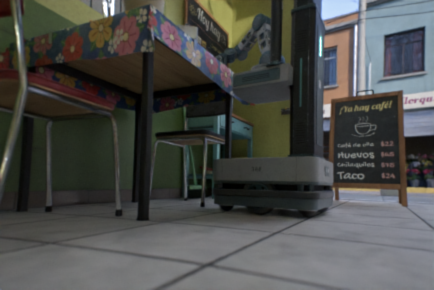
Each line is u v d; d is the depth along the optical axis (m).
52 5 1.717
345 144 2.551
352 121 2.583
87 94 1.090
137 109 2.043
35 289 0.403
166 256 0.565
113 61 1.524
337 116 2.653
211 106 2.175
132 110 2.099
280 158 1.276
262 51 1.764
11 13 0.897
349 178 2.458
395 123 2.435
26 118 1.415
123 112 2.133
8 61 1.426
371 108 2.549
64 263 0.522
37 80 0.931
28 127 1.417
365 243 0.751
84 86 1.762
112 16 1.148
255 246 0.666
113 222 1.027
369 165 2.423
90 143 1.888
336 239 0.788
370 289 0.422
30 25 1.608
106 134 1.997
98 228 0.898
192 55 1.287
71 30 1.247
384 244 0.750
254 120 3.551
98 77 1.763
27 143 1.411
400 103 2.459
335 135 2.610
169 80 1.771
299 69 1.374
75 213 1.315
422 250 0.703
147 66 1.108
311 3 1.370
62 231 0.849
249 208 1.349
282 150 3.367
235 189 1.373
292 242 0.725
